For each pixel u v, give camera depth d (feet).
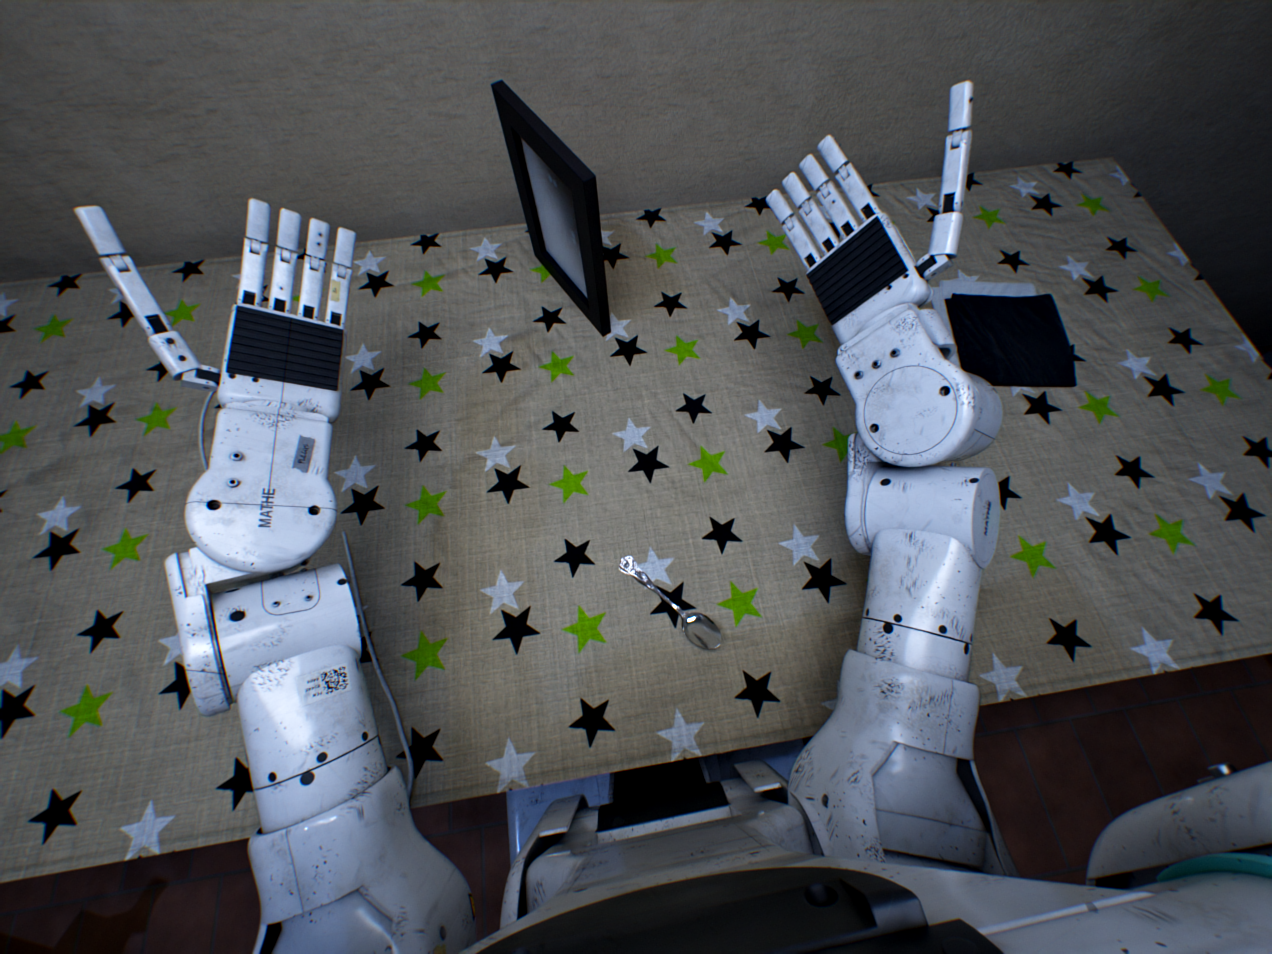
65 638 1.765
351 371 2.189
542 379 2.174
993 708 4.067
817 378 2.177
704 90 2.191
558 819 1.382
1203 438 2.069
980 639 1.767
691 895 0.425
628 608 1.806
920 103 2.394
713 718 1.671
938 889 0.420
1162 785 3.864
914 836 1.093
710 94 2.210
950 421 1.161
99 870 3.654
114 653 1.747
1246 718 4.041
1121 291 2.362
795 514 1.942
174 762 1.620
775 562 1.871
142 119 1.968
